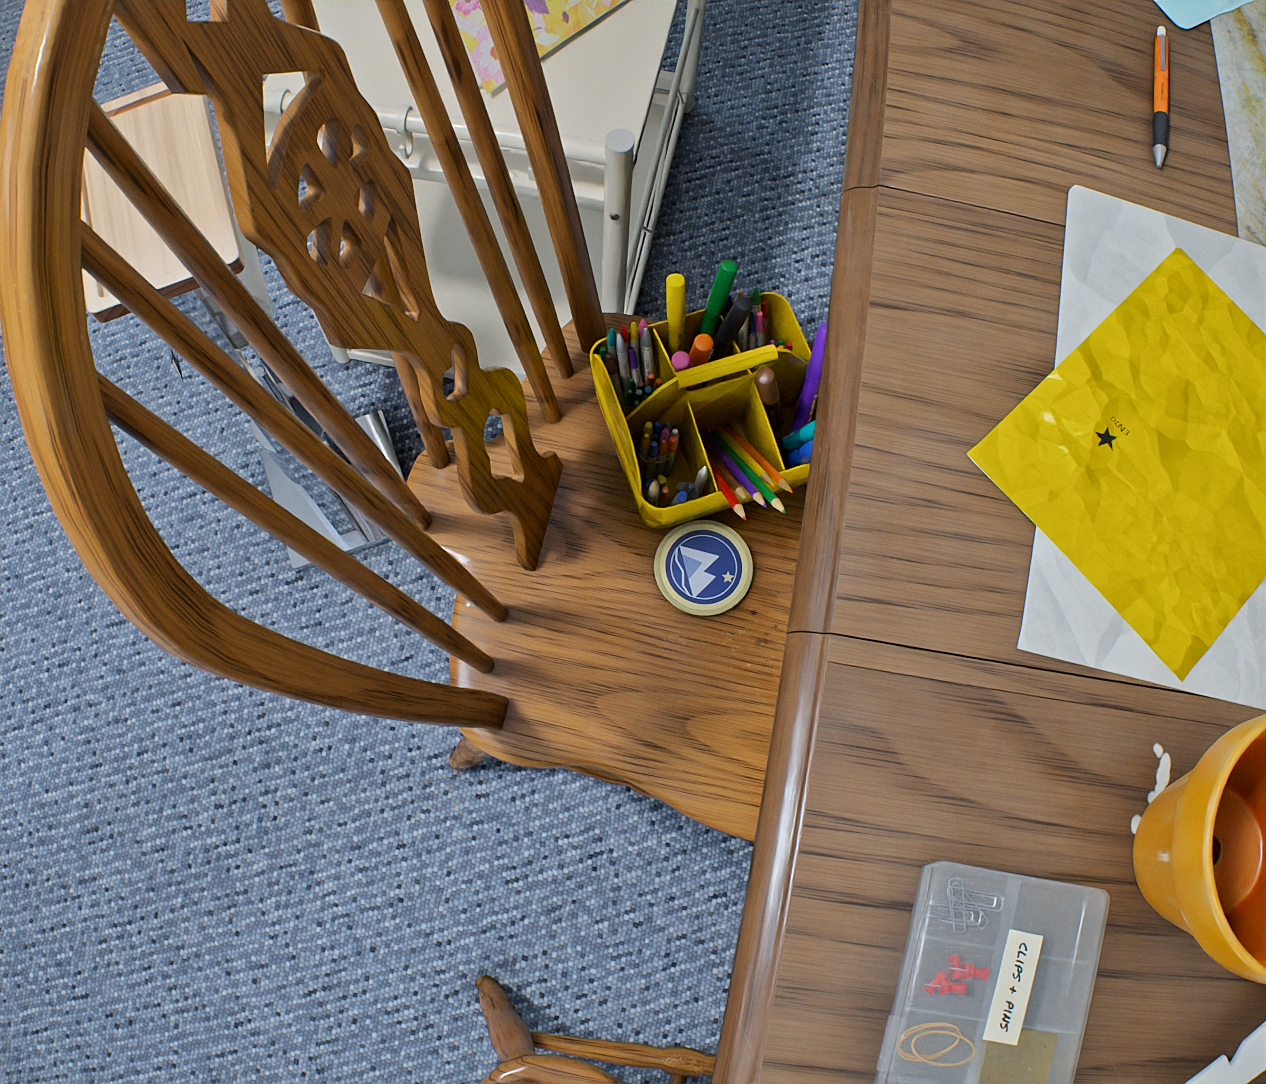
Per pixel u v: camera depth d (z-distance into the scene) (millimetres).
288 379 580
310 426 1161
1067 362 650
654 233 1537
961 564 615
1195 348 656
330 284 517
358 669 607
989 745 585
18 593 1375
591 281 918
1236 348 657
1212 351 656
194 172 750
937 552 617
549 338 910
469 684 898
